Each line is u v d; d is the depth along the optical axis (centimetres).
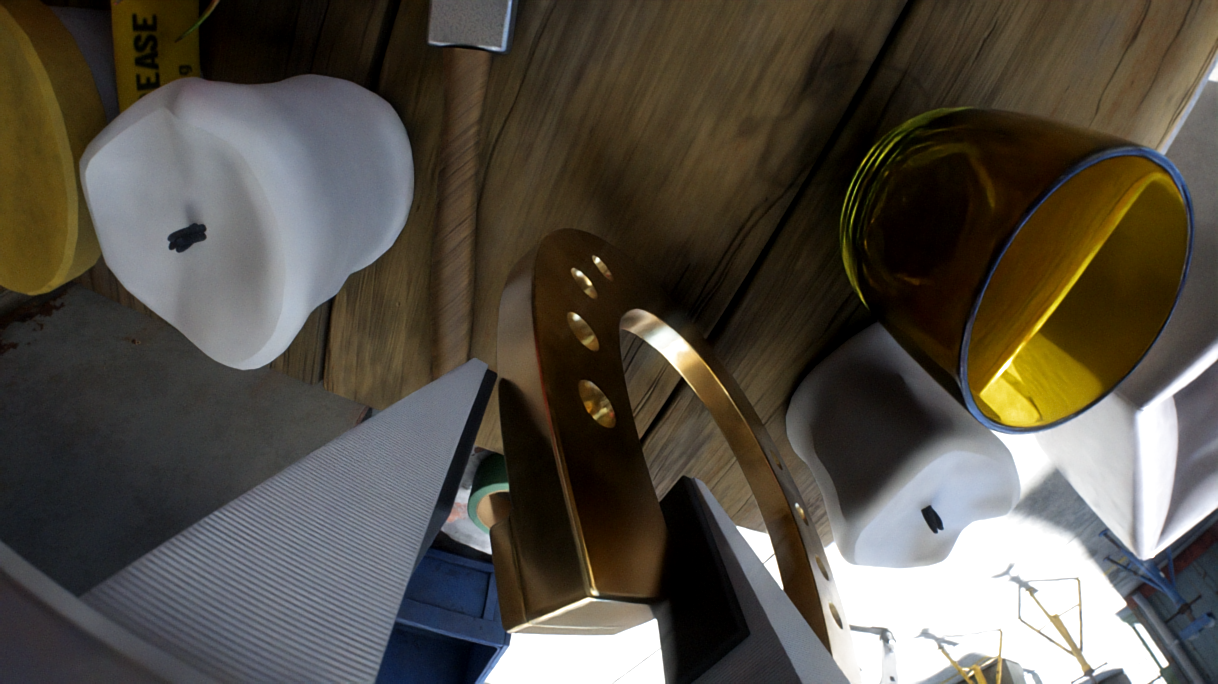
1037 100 12.5
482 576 57.6
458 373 6.0
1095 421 55.7
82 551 16.6
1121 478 56.8
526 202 15.7
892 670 201.0
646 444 21.5
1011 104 12.7
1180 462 61.7
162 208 9.0
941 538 15.1
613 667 234.3
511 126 14.3
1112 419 50.1
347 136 11.4
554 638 214.8
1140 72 11.1
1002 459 12.4
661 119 14.1
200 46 12.2
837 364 17.6
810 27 12.2
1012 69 12.0
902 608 205.3
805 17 12.1
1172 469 51.9
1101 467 62.7
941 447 12.7
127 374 25.3
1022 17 11.0
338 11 12.1
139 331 28.3
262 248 9.1
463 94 12.5
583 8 12.3
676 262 16.8
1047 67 11.8
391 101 13.8
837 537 14.9
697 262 16.7
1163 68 10.7
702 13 12.2
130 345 27.0
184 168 8.6
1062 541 181.2
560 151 14.7
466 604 53.6
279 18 12.0
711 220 15.9
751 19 12.2
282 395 30.9
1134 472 51.5
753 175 14.9
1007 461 12.4
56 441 19.4
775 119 13.9
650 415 20.6
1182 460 61.4
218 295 10.0
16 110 7.2
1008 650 260.7
